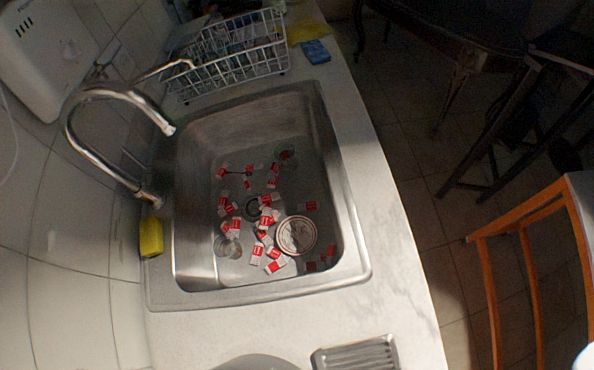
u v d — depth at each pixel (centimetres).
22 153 15.7
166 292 42.0
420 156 154.1
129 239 43.2
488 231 100.9
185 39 64.7
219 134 67.4
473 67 99.4
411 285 41.3
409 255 43.5
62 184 25.6
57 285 20.0
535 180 142.8
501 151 153.2
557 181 55.8
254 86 63.3
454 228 134.3
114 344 28.0
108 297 31.6
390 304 40.3
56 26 14.0
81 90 18.2
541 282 115.2
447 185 124.4
